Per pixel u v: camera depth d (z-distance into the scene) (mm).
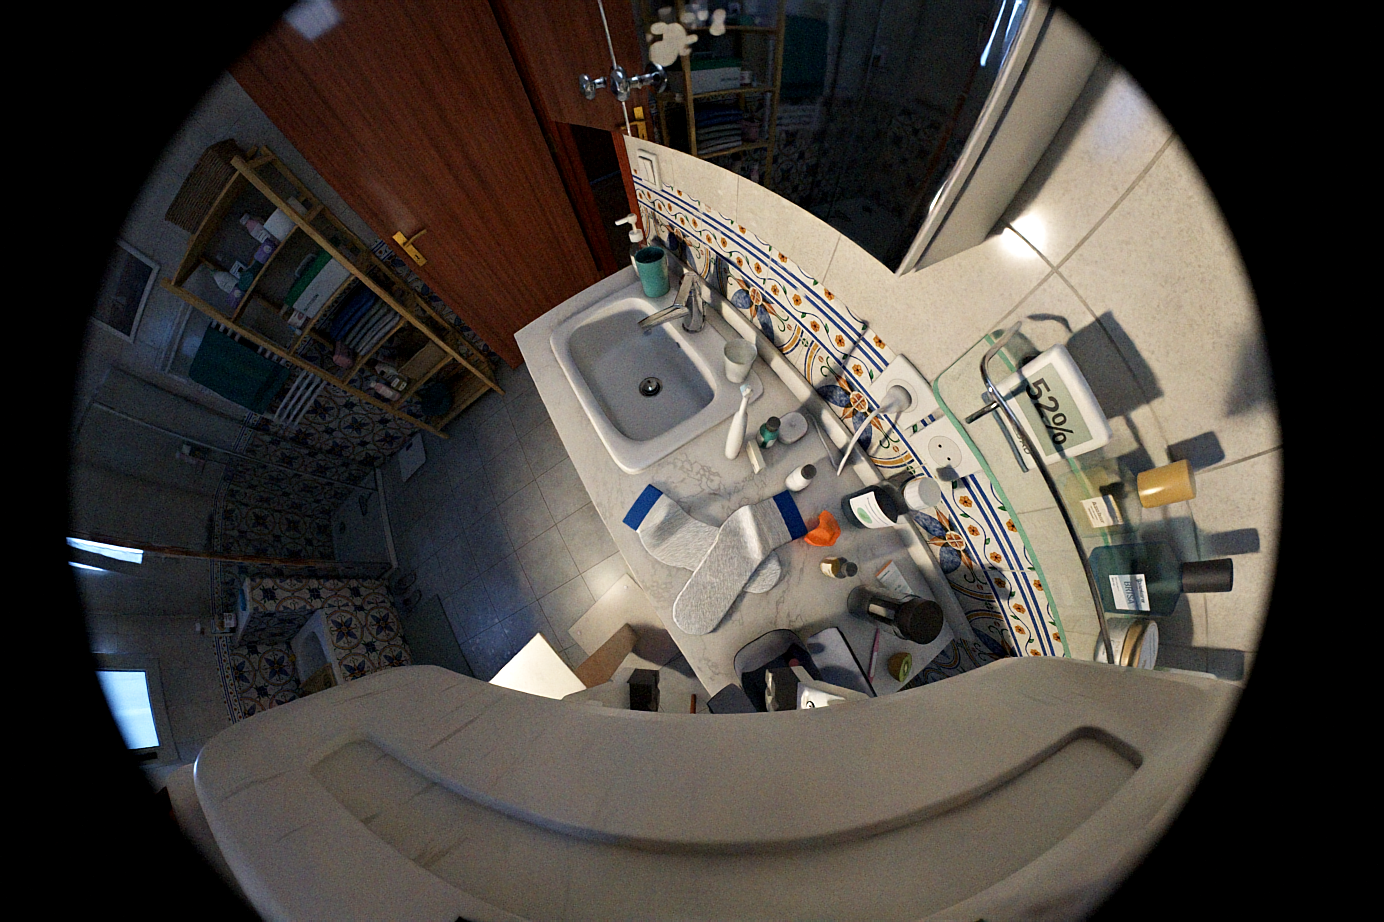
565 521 1440
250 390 598
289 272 503
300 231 431
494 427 1642
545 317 686
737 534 494
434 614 1387
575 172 932
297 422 928
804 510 496
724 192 348
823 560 463
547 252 1203
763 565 479
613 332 723
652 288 607
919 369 273
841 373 409
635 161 453
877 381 338
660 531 497
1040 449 117
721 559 486
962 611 364
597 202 2205
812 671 408
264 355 587
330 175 335
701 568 487
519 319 1447
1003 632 280
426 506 1580
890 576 437
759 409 551
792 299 402
